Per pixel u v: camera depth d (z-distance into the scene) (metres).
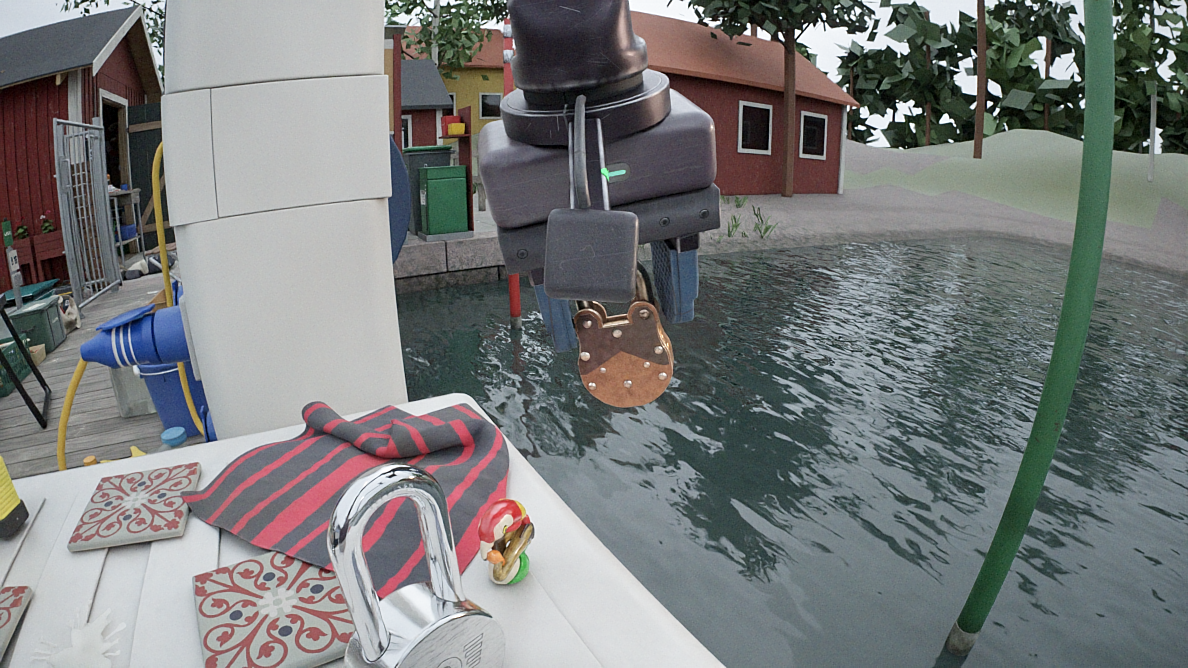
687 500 2.027
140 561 0.243
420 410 0.461
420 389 2.960
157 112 5.408
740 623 1.433
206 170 0.398
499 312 4.413
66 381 1.784
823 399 2.872
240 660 0.187
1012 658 1.156
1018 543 1.080
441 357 3.436
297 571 0.248
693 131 0.207
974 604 1.170
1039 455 1.007
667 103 0.204
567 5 0.172
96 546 0.237
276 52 0.398
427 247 5.042
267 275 0.457
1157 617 1.115
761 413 2.722
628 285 0.141
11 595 0.172
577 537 0.309
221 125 0.393
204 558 0.254
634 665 0.221
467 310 4.470
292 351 0.489
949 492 1.980
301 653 0.198
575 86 0.186
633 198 0.221
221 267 0.431
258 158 0.421
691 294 0.267
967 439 2.387
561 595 0.263
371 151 0.476
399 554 0.278
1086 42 0.743
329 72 0.431
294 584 0.239
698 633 1.404
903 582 1.529
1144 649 1.022
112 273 3.474
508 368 3.274
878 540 1.743
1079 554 1.499
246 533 0.273
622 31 0.179
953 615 1.360
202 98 0.376
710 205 0.230
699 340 3.791
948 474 2.108
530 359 3.420
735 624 1.430
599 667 0.216
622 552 1.746
